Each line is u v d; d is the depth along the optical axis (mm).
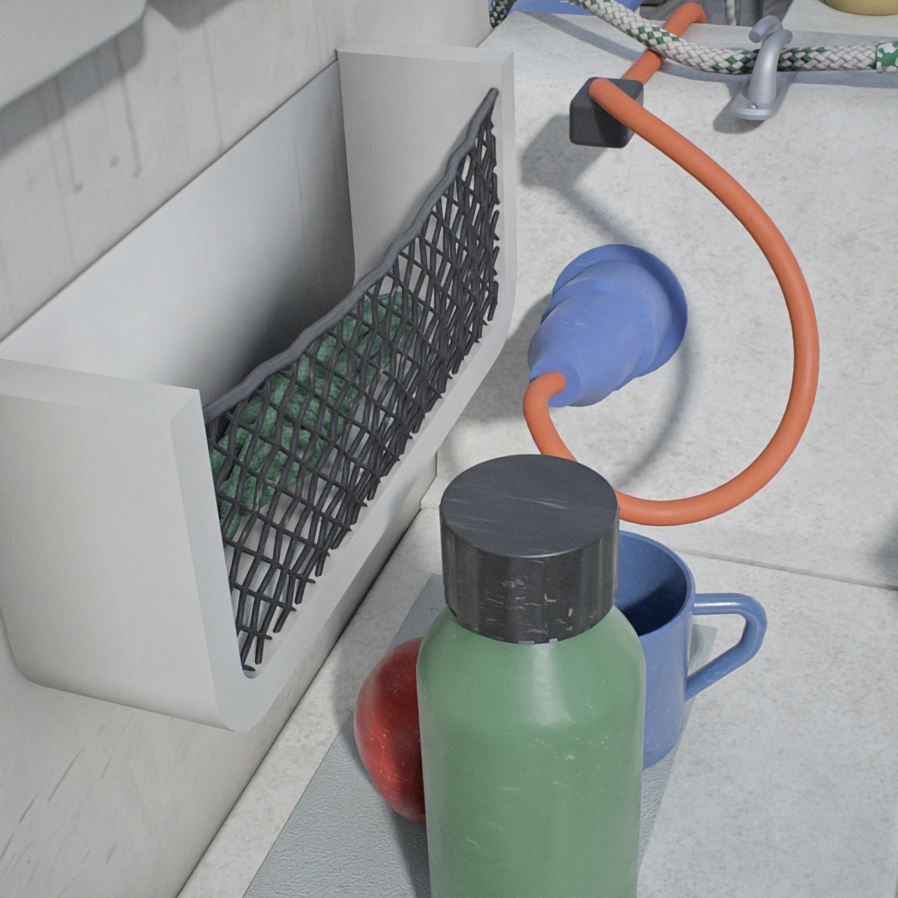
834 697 706
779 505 803
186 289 553
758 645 670
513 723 483
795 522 803
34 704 505
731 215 756
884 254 736
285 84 608
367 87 648
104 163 494
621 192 772
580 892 527
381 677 632
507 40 827
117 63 492
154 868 610
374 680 636
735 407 792
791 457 791
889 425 766
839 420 775
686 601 643
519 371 830
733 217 756
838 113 729
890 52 712
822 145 729
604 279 746
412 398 573
